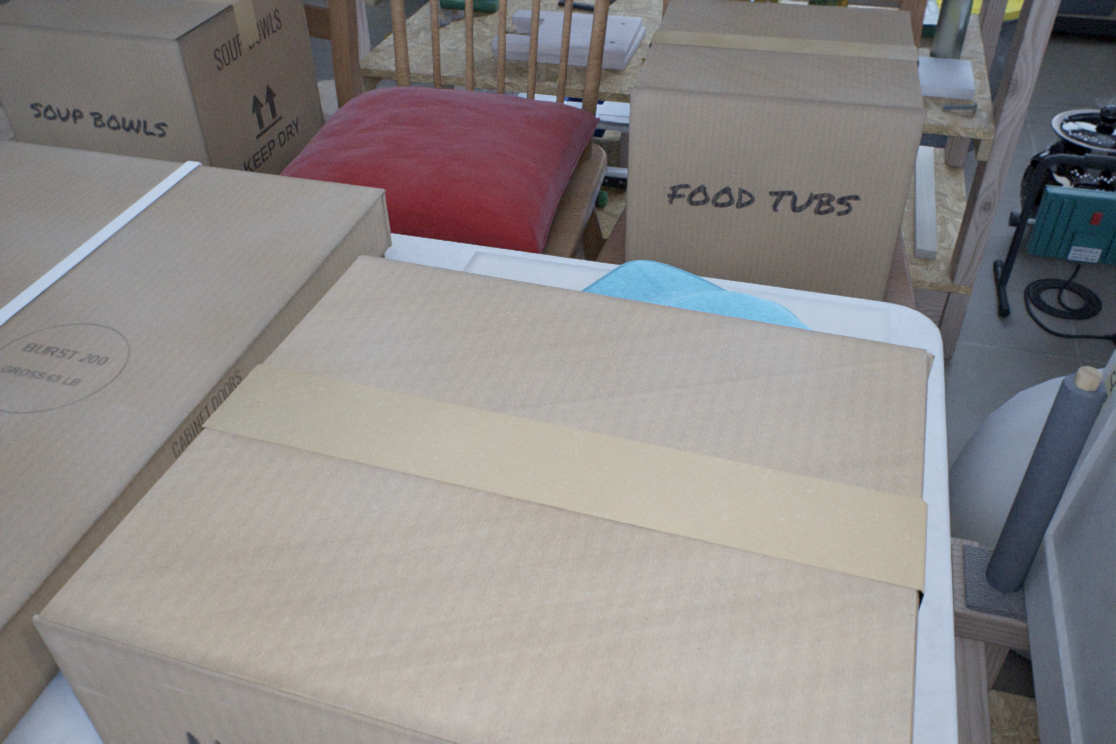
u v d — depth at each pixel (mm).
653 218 1212
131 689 371
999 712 1136
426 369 470
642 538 384
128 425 559
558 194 1360
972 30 1955
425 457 421
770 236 1190
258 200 766
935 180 2099
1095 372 778
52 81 1352
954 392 1806
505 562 376
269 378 465
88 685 382
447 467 416
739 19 1279
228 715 358
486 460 419
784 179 1140
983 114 1643
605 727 321
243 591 367
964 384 1824
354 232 742
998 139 1602
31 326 638
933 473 609
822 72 1135
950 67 1757
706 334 489
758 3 1329
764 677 334
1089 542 820
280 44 1490
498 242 1250
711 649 344
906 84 1104
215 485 411
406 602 362
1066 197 1890
